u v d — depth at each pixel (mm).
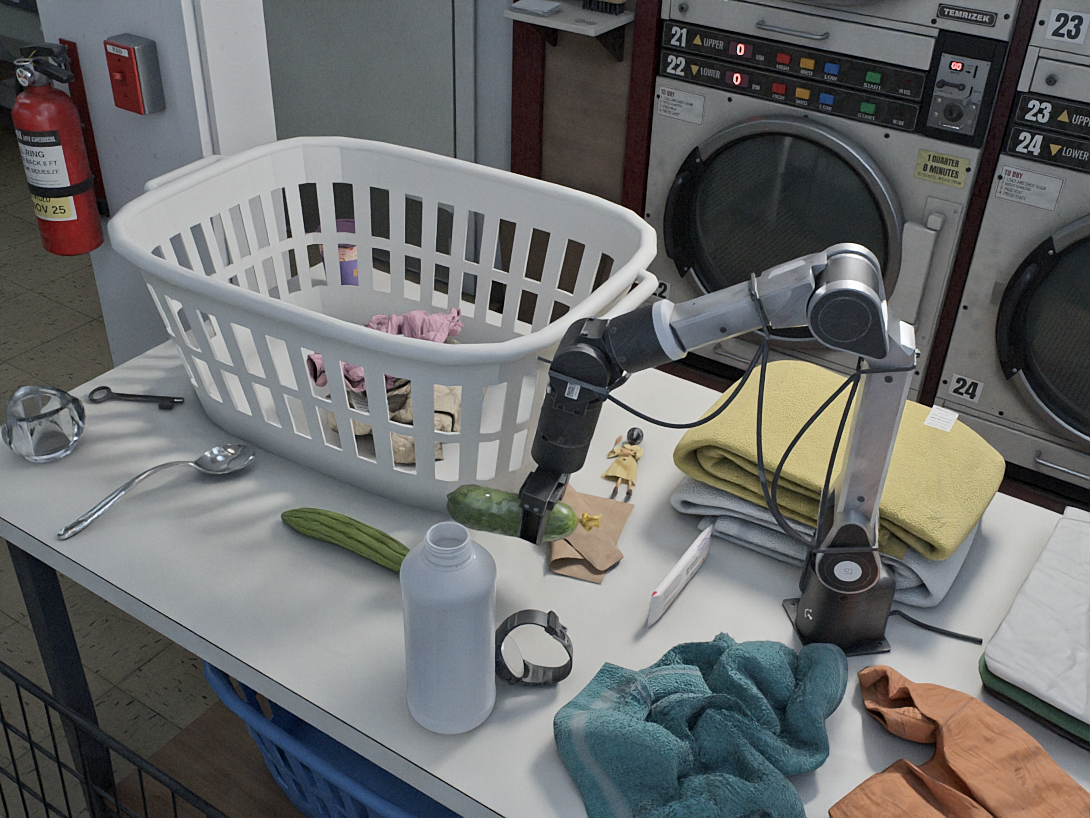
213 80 1866
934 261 2715
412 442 1441
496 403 1574
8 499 1372
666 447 1508
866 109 2634
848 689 1165
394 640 1200
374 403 1281
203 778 1804
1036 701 1114
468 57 3214
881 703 1138
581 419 1127
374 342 1186
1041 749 1053
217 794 1780
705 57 2813
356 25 3393
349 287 1729
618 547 1337
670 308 1075
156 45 1880
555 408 1127
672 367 3310
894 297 2775
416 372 1219
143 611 1245
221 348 1604
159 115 1958
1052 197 2501
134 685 2244
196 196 1528
